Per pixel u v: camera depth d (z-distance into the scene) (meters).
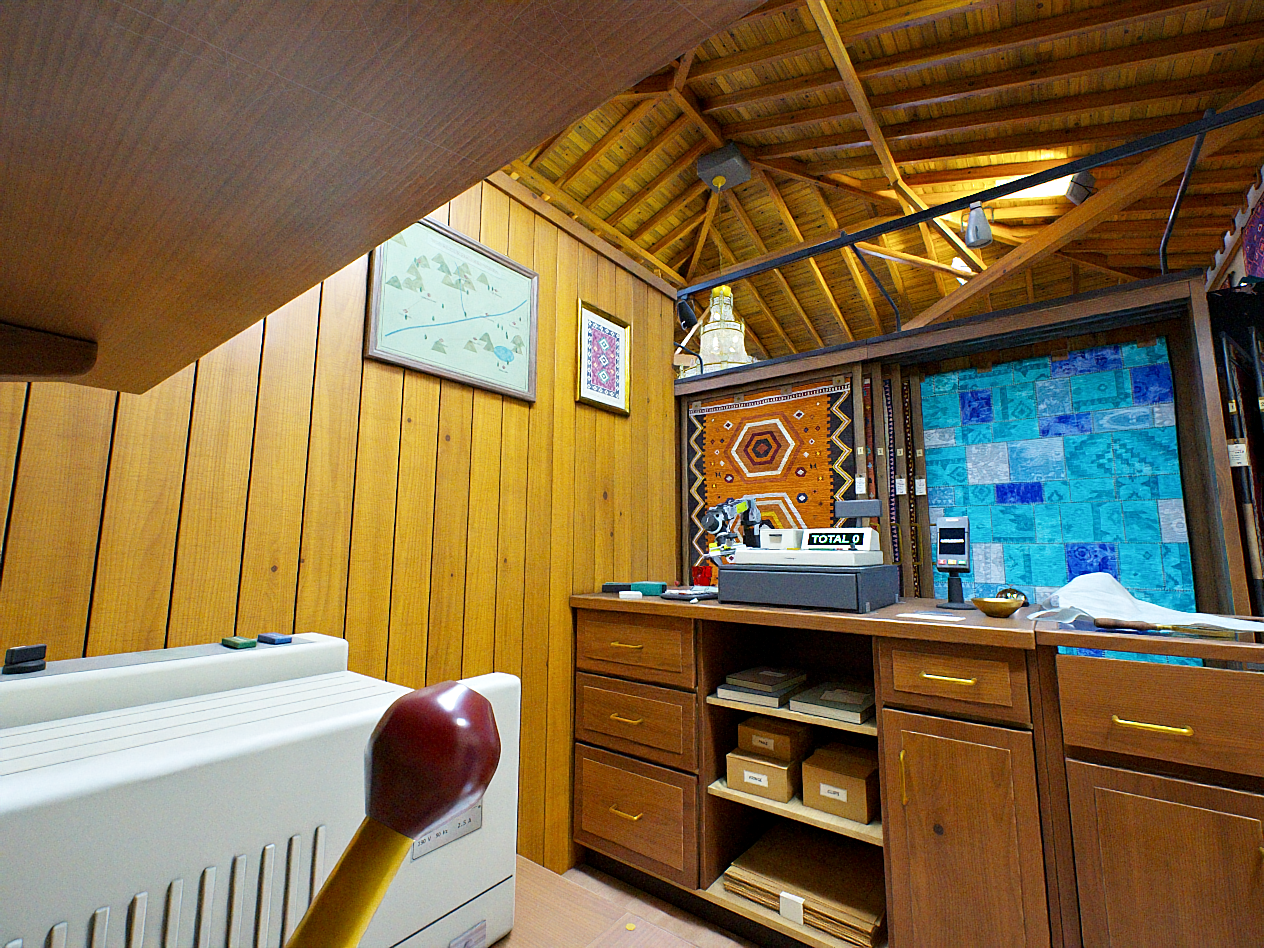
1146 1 3.629
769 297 8.666
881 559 1.733
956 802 1.204
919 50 4.481
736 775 1.588
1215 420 2.264
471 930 0.412
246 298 0.323
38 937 0.245
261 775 0.316
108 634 1.004
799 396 3.449
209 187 0.223
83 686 0.477
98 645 0.993
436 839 0.397
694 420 3.898
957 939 1.178
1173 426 2.642
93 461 1.006
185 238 0.260
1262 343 2.374
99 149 0.202
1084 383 2.865
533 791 1.750
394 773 0.146
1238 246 5.435
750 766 1.568
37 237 0.260
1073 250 6.689
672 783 1.634
